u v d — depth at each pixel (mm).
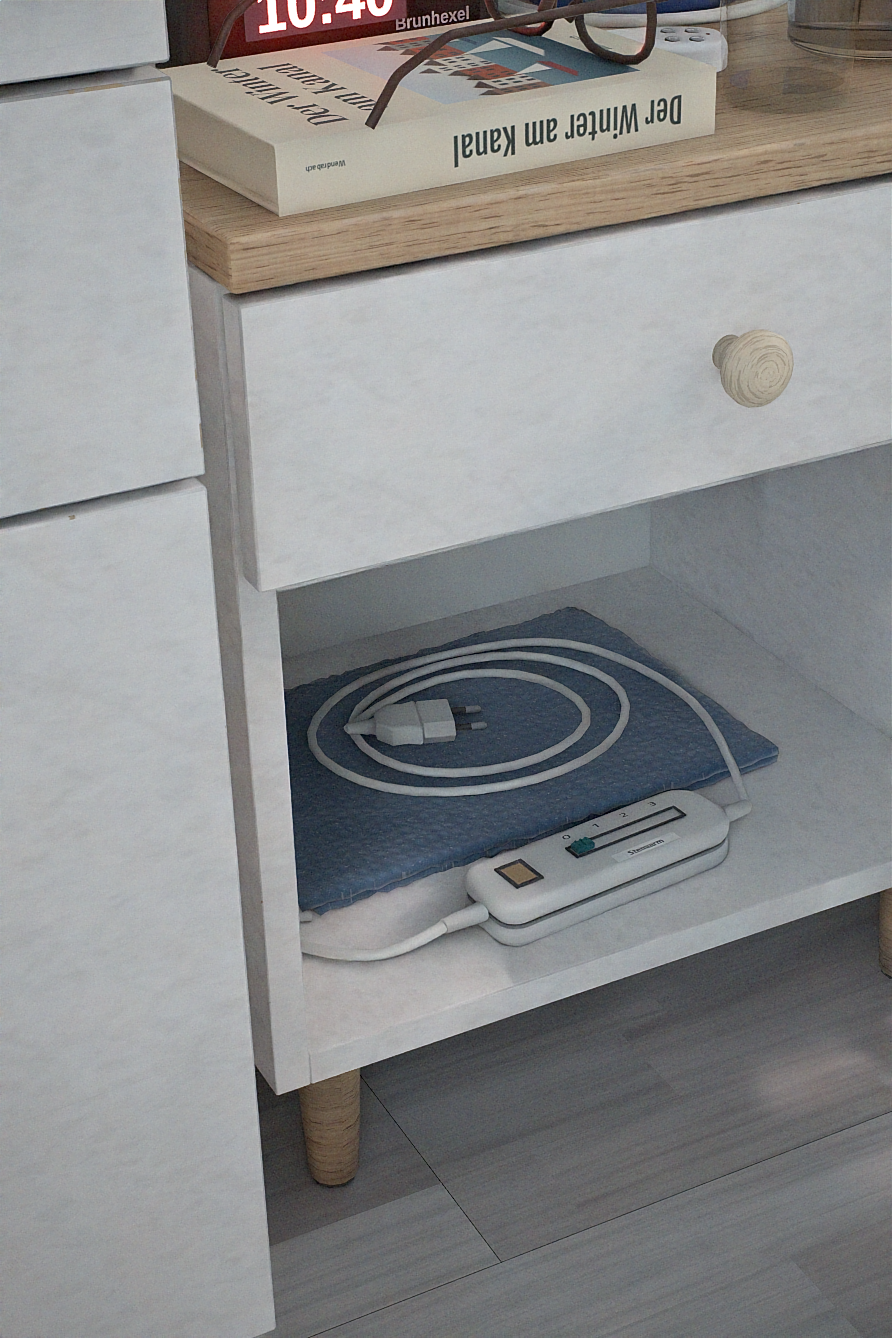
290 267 844
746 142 927
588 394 932
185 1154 872
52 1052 822
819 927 1323
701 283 935
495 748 1264
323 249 847
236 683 947
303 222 845
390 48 970
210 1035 853
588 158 912
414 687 1309
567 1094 1194
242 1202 897
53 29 664
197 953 834
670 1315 1051
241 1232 904
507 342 903
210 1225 894
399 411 893
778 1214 1109
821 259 959
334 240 848
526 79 916
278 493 883
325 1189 1133
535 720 1289
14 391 706
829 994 1266
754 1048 1224
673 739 1266
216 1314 917
